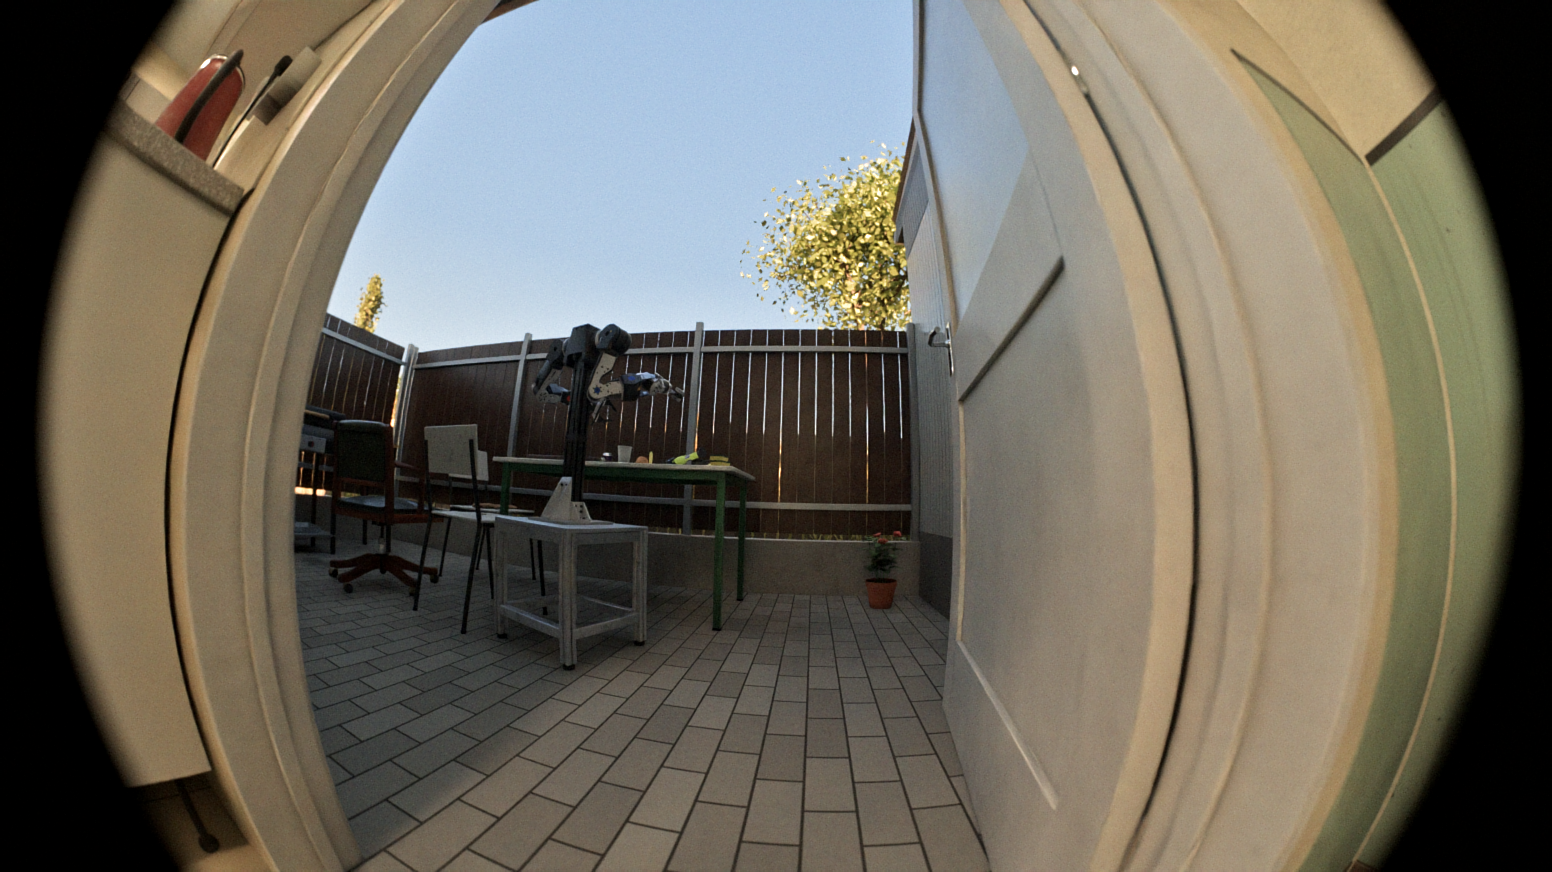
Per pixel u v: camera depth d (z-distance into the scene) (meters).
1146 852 0.164
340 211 0.325
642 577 1.540
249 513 0.228
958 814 0.550
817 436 2.850
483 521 1.432
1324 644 0.094
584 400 1.557
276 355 0.265
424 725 0.637
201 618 0.139
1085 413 0.392
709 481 2.541
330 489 2.298
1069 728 0.339
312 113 0.223
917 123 1.261
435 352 3.243
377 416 2.832
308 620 0.876
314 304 0.318
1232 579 0.187
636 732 0.856
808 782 0.700
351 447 1.445
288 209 0.244
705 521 2.812
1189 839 0.125
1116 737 0.234
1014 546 0.621
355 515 1.440
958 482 1.042
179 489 0.150
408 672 0.849
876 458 2.797
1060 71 0.316
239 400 0.223
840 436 2.839
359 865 0.198
